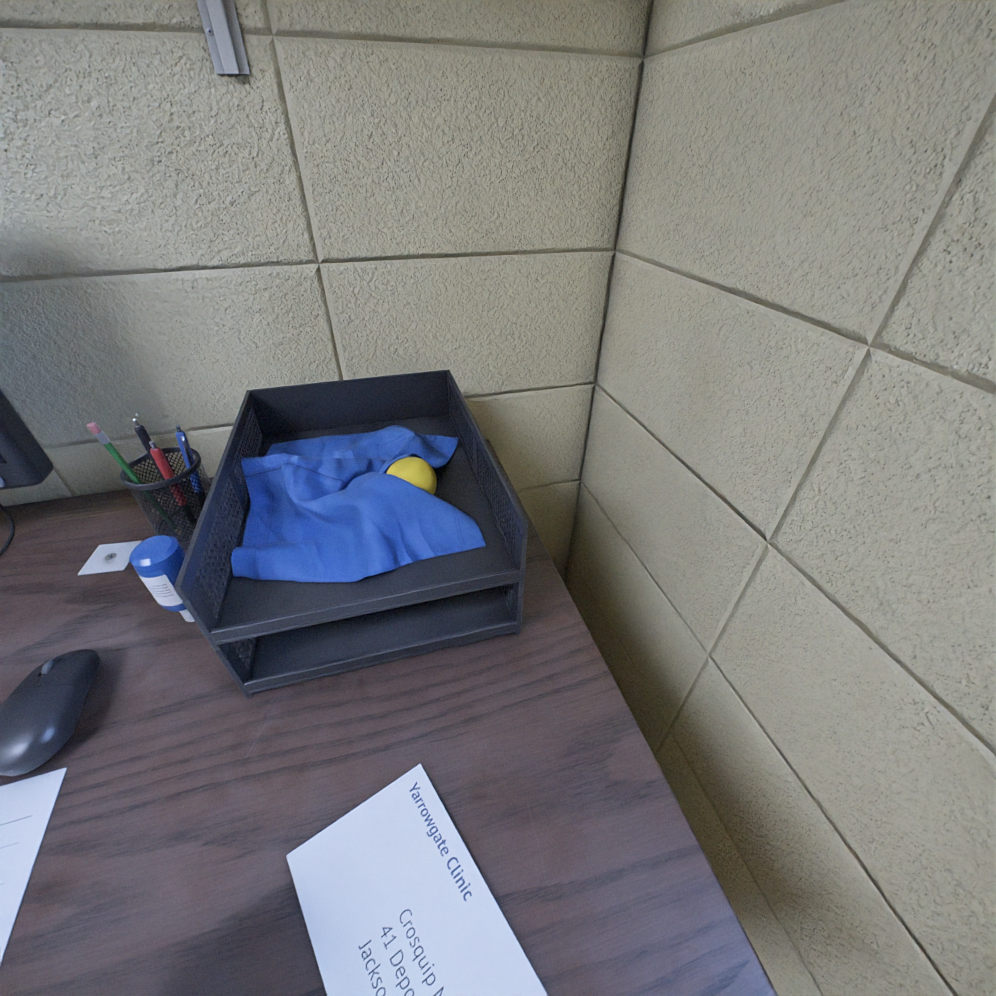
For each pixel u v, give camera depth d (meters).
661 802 0.337
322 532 0.445
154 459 0.480
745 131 0.401
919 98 0.275
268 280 0.545
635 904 0.290
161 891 0.292
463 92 0.488
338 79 0.455
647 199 0.550
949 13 0.253
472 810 0.332
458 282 0.606
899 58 0.281
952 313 0.279
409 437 0.542
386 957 0.267
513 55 0.481
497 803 0.336
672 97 0.480
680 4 0.446
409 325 0.623
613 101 0.530
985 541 0.282
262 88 0.444
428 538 0.434
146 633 0.451
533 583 0.509
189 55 0.416
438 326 0.634
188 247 0.504
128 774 0.348
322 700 0.398
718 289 0.465
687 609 0.610
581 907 0.289
